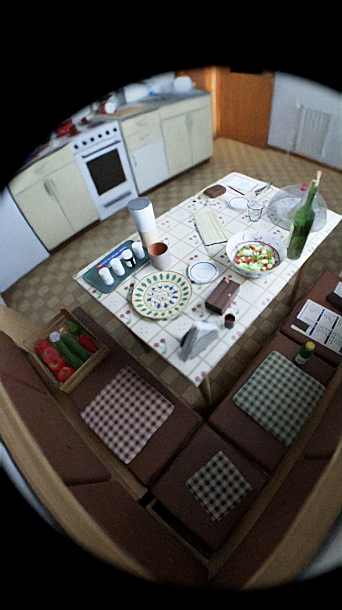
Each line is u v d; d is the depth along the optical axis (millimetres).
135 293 816
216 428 907
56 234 1892
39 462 434
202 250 959
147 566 390
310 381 954
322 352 1054
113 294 840
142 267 909
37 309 1717
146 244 948
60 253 2045
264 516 607
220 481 790
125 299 828
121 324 1649
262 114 2793
